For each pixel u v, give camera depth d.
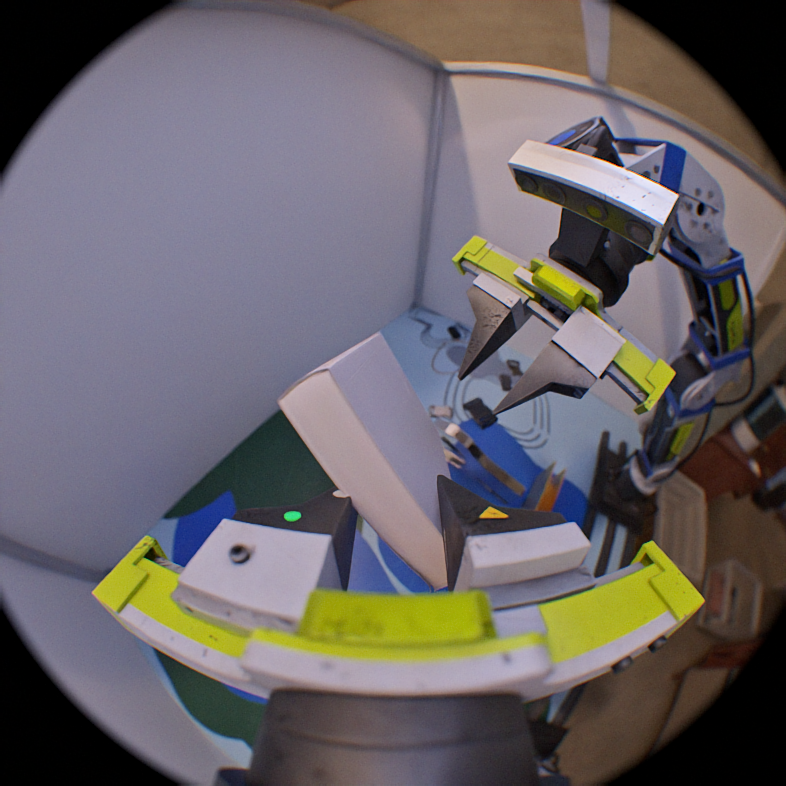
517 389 0.157
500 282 0.176
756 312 0.292
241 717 0.168
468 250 0.195
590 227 0.099
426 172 0.558
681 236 0.096
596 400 0.662
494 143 0.425
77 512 0.207
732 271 0.080
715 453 0.537
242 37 0.095
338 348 0.681
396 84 0.307
